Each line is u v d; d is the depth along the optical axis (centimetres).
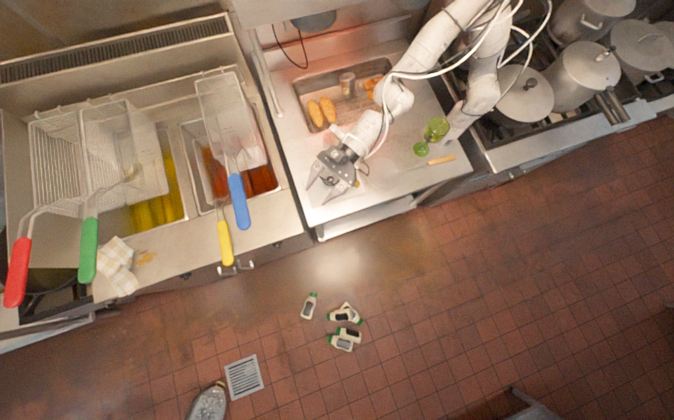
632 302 182.1
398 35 115.9
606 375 169.1
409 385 162.0
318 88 118.3
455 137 97.1
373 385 161.0
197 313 166.6
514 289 180.4
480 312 175.3
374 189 98.8
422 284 178.2
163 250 89.3
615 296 182.5
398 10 106.2
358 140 55.3
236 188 64.4
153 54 76.3
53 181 79.6
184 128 103.8
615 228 195.7
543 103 93.8
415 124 107.0
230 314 167.4
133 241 89.6
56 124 83.4
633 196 203.3
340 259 179.6
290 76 110.0
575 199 200.2
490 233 189.9
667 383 169.7
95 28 75.6
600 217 197.4
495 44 57.8
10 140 75.7
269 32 95.6
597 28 102.4
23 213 72.6
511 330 173.3
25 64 74.3
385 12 104.9
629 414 163.9
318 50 108.2
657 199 203.7
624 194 203.4
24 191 74.8
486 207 194.9
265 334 165.4
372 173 100.4
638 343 175.2
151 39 79.7
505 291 179.7
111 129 97.0
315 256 179.3
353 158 60.9
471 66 71.0
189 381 156.8
